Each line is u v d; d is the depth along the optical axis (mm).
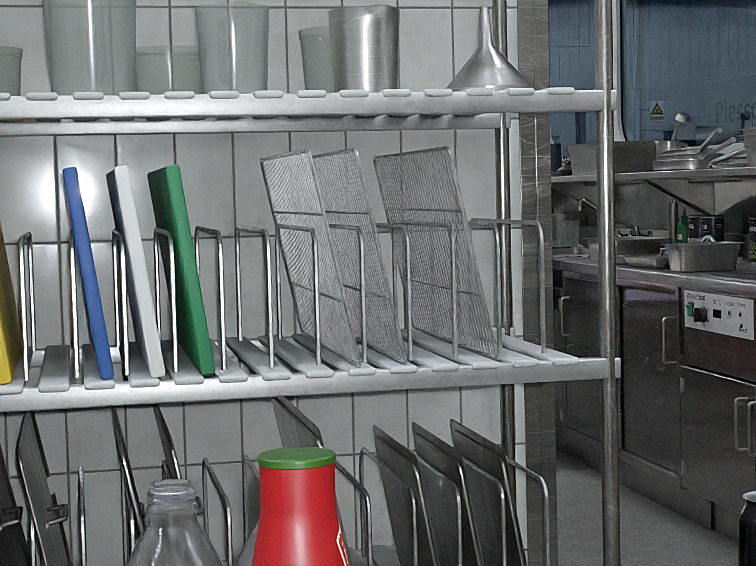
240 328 2462
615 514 2130
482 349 2243
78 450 2520
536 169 2662
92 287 1962
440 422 2657
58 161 2484
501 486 2171
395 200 2500
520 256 2671
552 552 2712
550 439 2698
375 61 2162
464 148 2637
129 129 2457
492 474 2222
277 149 2563
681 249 5009
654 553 4664
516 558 2189
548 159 2666
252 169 2556
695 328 4765
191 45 2521
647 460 5288
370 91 2166
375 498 2639
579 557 4635
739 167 5174
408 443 2648
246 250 2562
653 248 5667
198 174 2536
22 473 1969
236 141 2547
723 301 4551
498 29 2586
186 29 2518
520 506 2700
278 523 960
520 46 2642
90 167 2496
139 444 2542
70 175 1948
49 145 2480
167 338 2541
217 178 2544
